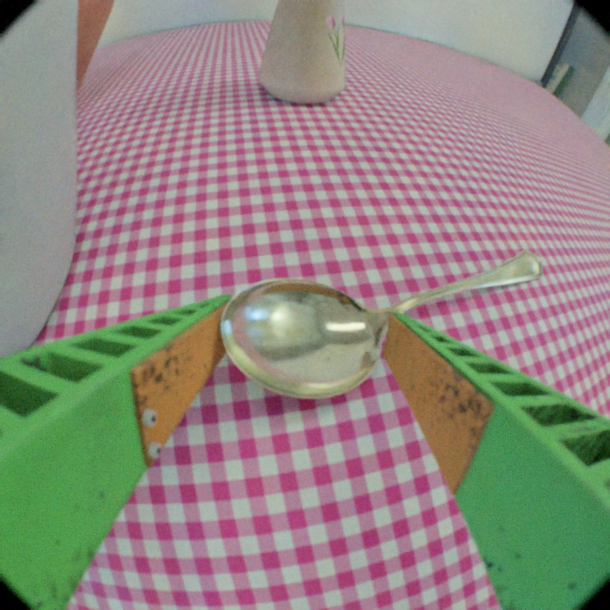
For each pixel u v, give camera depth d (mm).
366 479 92
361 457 96
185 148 168
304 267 131
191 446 92
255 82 229
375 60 311
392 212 154
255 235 137
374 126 202
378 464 95
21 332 82
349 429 100
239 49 293
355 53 319
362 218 149
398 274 134
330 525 83
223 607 64
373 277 132
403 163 180
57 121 63
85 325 107
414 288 131
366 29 460
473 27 456
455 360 57
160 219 137
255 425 98
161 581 66
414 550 79
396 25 473
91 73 269
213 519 81
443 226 154
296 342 107
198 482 86
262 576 72
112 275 120
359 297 126
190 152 166
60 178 78
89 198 142
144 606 59
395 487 91
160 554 71
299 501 87
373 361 107
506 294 137
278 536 80
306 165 166
